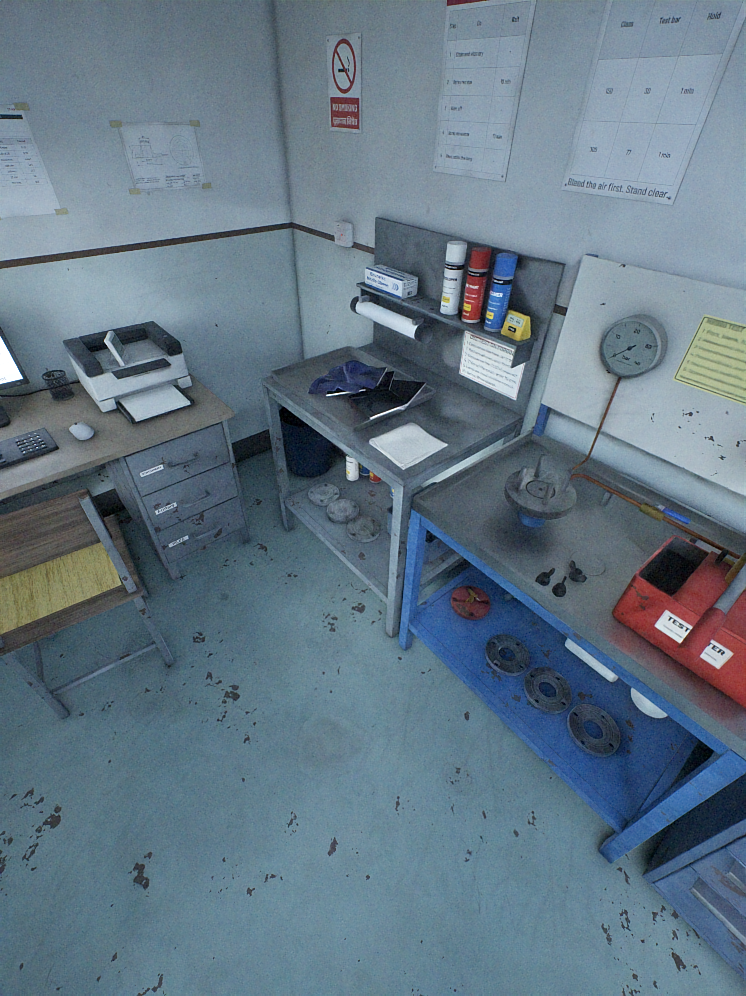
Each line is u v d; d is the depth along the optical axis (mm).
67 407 1823
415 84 1477
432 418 1632
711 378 1144
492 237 1487
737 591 797
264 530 2374
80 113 1610
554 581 1177
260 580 2129
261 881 1319
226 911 1271
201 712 1672
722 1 916
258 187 2095
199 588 2090
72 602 1474
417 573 1563
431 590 2100
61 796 1471
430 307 1677
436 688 1752
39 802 1459
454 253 1497
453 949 1222
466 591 1828
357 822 1427
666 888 1233
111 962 1198
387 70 1533
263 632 1923
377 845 1385
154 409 1773
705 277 1110
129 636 1901
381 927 1251
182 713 1669
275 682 1760
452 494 1430
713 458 1215
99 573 1564
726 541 1294
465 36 1301
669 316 1158
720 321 1084
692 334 1137
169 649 1859
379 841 1392
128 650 1854
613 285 1227
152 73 1677
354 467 2291
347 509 2151
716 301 1074
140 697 1711
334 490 2257
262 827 1414
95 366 1687
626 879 1337
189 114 1803
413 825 1423
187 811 1443
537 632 1714
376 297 1967
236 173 2009
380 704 1702
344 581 2131
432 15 1350
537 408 1623
